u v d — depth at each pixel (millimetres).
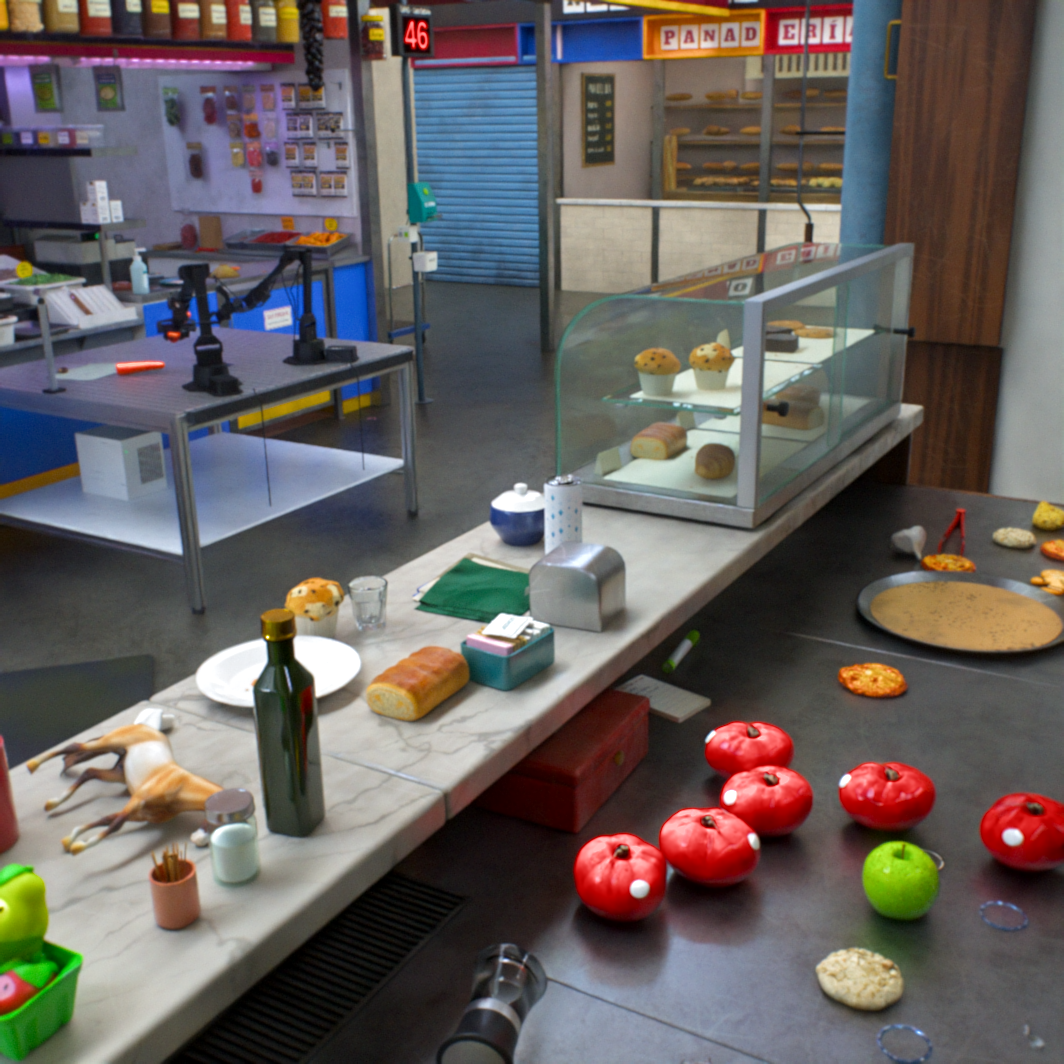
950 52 3307
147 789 1144
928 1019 1164
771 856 1420
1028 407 3526
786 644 1972
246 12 6000
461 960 1257
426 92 12351
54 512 4893
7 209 6229
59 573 4917
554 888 1370
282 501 4975
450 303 11462
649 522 1993
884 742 1666
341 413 7287
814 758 1629
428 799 1209
